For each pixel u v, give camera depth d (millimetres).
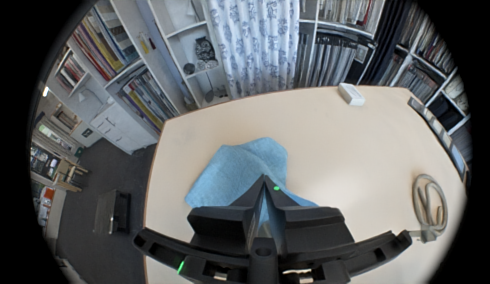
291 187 208
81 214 989
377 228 129
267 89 1028
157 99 1010
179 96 1216
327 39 740
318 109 305
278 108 323
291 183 211
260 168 132
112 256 684
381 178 175
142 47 576
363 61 828
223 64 837
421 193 114
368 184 178
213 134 302
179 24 648
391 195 150
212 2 397
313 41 744
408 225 103
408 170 160
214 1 395
